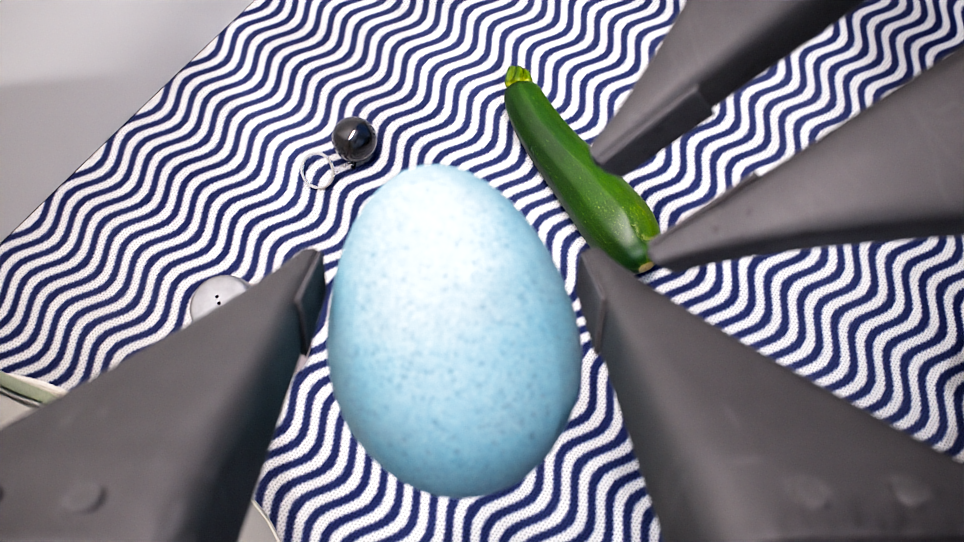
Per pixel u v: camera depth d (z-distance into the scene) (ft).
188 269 1.613
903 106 0.318
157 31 1.673
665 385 0.318
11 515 0.235
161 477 0.255
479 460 0.424
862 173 0.325
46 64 1.466
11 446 0.267
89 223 1.658
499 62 1.819
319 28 1.865
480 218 0.423
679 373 0.325
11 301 1.587
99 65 1.585
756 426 0.286
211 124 1.757
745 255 0.385
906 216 0.313
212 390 0.307
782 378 0.321
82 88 1.582
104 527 0.232
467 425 0.408
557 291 0.447
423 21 1.871
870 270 1.598
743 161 1.705
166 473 0.257
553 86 1.790
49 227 1.655
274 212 1.665
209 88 1.797
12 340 1.553
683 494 0.269
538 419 0.428
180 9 1.694
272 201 1.675
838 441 0.277
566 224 1.647
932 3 1.883
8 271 1.615
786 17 0.365
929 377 1.505
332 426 1.478
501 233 0.425
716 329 0.366
